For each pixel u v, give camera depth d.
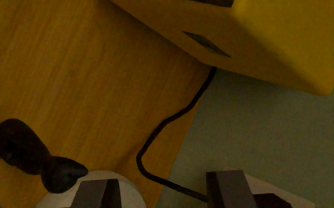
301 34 0.500
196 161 0.725
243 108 0.705
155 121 0.689
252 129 0.687
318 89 0.561
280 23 0.471
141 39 0.634
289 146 0.649
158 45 0.657
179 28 0.547
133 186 0.662
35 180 0.580
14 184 0.562
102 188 0.095
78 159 0.615
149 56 0.651
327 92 0.572
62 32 0.554
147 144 0.654
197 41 0.570
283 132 0.659
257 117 0.688
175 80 0.695
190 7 0.461
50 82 0.560
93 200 0.090
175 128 0.721
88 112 0.607
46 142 0.577
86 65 0.587
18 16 0.514
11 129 0.512
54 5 0.538
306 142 0.637
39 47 0.539
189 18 0.488
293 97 0.665
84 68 0.586
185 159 0.737
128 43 0.621
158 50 0.659
